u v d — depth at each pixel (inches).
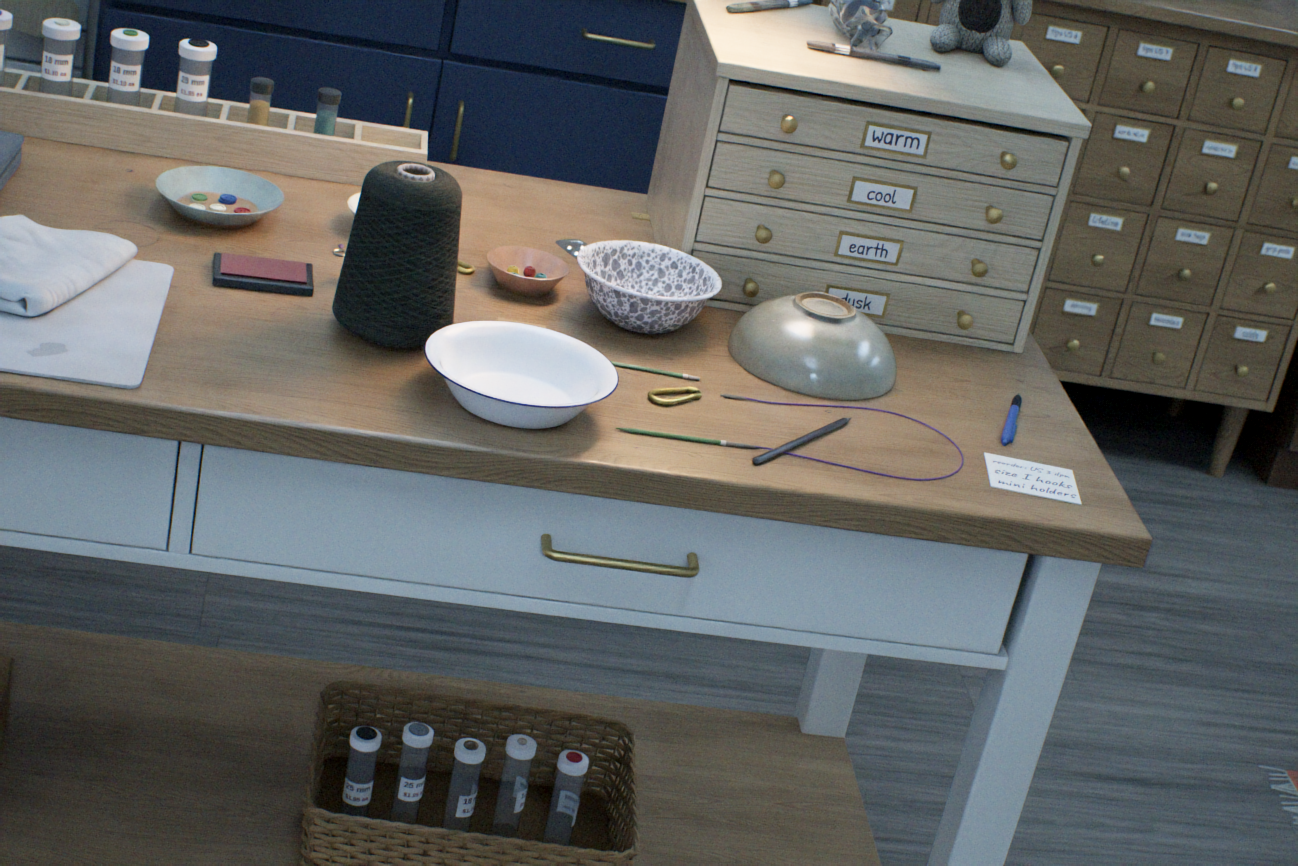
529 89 154.91
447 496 81.12
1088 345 172.06
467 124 155.62
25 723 103.76
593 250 91.96
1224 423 178.17
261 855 98.53
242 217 91.39
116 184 94.32
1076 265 168.98
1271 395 175.34
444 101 154.74
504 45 153.36
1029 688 86.67
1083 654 148.85
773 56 92.08
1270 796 136.91
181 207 91.11
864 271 94.80
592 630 139.23
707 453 81.86
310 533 81.29
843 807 111.08
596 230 100.53
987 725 87.82
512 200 101.92
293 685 111.24
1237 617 158.26
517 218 99.95
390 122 155.05
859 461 83.83
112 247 85.99
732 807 109.20
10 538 80.28
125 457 79.28
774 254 94.15
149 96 99.81
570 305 92.01
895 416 88.30
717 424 84.32
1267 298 171.66
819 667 114.97
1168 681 147.75
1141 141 164.91
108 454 79.17
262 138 98.40
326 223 94.93
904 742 134.48
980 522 81.79
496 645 135.39
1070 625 85.55
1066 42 161.00
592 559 81.20
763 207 93.12
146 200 93.34
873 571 84.14
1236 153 166.07
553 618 139.61
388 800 103.75
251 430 77.53
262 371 80.73
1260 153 166.16
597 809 106.42
